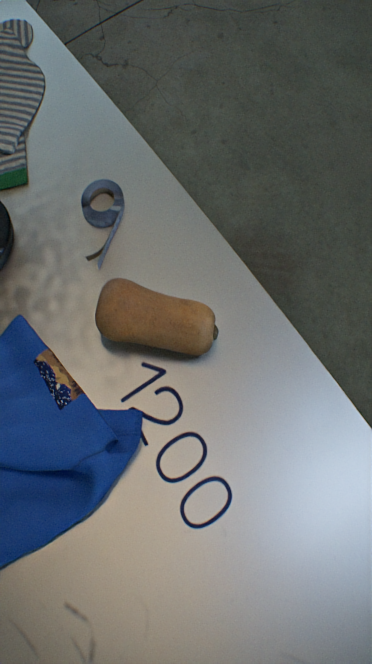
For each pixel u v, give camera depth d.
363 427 0.619
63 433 0.597
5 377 0.635
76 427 0.601
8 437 0.591
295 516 0.583
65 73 0.822
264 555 0.568
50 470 0.582
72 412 0.609
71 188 0.740
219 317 0.670
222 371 0.645
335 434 0.617
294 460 0.606
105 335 0.630
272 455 0.609
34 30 0.864
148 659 0.527
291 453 0.609
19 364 0.640
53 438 0.591
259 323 0.668
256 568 0.563
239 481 0.598
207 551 0.570
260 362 0.649
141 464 0.605
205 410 0.628
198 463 0.605
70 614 0.544
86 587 0.555
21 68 0.825
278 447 0.612
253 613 0.545
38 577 0.557
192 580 0.559
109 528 0.579
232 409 0.628
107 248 0.703
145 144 0.768
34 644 0.530
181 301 0.628
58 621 0.540
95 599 0.550
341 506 0.586
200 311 0.622
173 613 0.546
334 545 0.571
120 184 0.742
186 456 0.609
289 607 0.547
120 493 0.593
